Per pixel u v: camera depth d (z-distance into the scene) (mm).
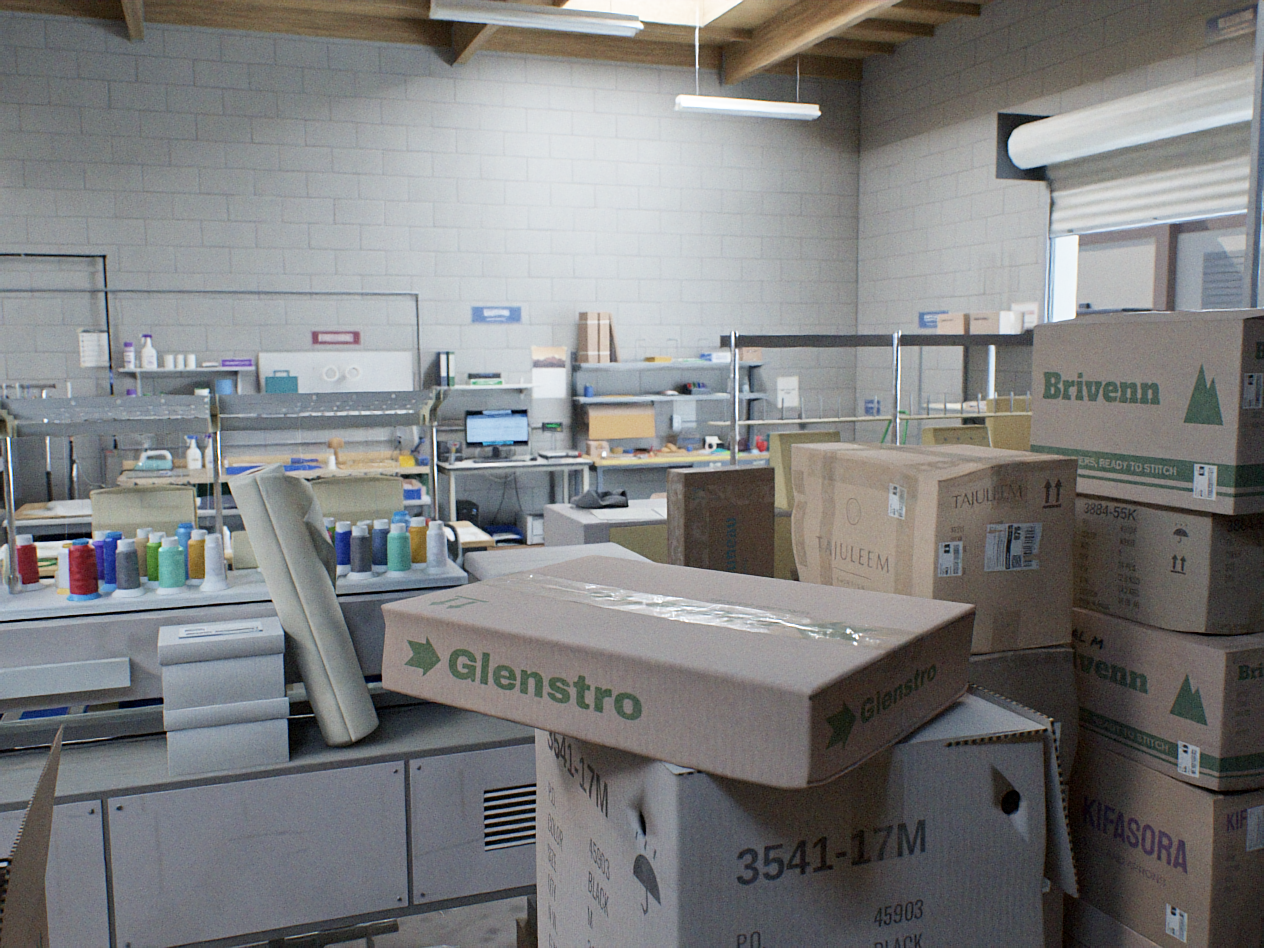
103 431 2634
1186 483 2559
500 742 2499
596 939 1022
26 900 1056
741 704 816
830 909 889
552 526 3683
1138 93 7167
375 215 9373
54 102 8497
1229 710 2518
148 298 8857
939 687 974
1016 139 8109
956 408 8877
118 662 2366
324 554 2480
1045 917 2614
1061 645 2594
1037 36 8467
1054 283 8420
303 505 2408
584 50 9783
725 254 10472
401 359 9540
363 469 8838
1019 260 8767
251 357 9161
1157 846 2687
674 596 1080
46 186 8537
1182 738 2606
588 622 977
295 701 2594
